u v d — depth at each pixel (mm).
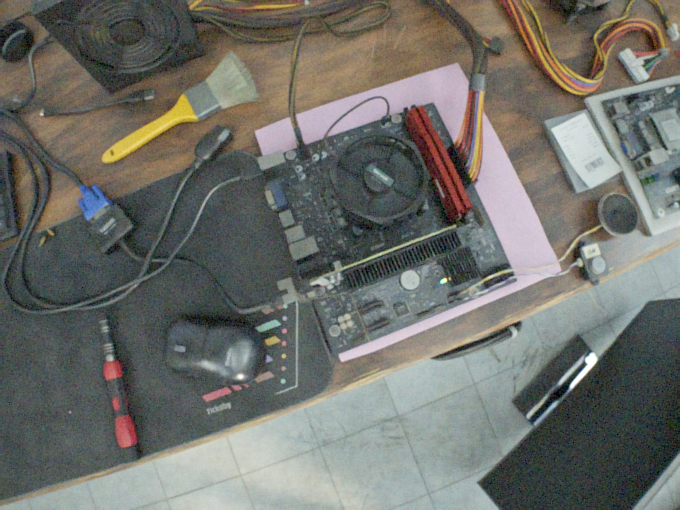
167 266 397
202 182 423
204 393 383
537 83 458
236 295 401
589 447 927
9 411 372
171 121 428
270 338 394
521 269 385
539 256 406
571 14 458
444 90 439
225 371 351
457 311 394
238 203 419
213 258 408
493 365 1311
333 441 1257
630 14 486
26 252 404
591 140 436
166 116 428
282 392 385
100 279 401
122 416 362
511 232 410
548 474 961
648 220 419
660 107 443
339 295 391
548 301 409
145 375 384
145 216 414
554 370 1296
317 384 387
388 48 461
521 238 409
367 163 366
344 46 461
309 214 406
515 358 1316
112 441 371
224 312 398
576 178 428
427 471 1244
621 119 438
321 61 456
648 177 408
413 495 1229
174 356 362
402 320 388
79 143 433
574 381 1290
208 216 416
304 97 447
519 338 1329
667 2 495
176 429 375
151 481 1216
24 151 430
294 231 385
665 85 454
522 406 1273
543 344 1326
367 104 434
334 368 393
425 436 1265
